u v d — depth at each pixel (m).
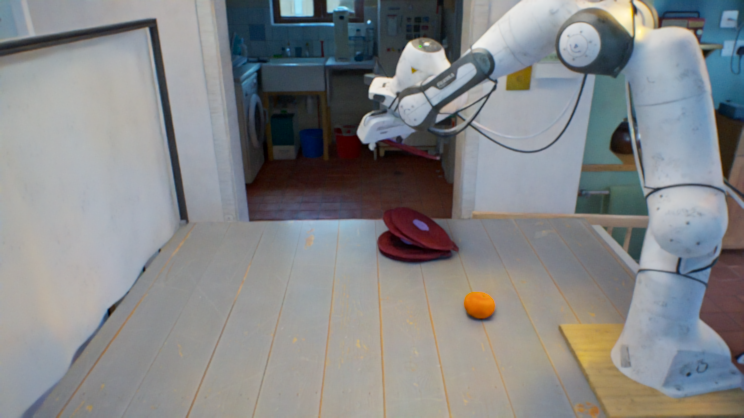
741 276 3.035
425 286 1.338
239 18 5.119
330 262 1.457
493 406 0.957
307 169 4.850
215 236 1.613
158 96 1.870
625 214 2.080
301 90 4.830
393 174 4.705
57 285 1.050
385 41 4.662
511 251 1.508
